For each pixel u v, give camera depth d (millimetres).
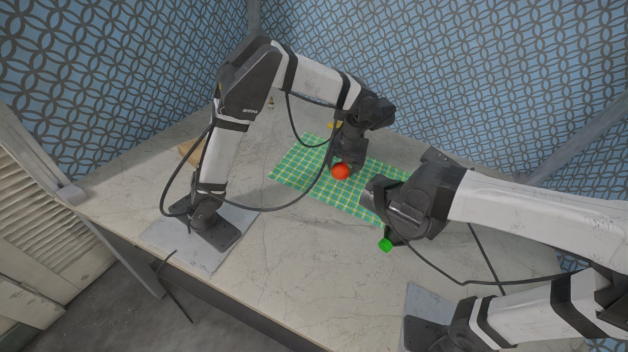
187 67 837
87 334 1037
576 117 828
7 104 480
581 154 844
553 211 264
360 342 512
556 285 329
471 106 931
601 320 263
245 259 589
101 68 603
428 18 816
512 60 799
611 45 694
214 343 1092
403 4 818
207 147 455
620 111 752
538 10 707
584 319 291
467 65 855
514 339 376
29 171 543
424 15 815
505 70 823
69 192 588
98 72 601
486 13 753
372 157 955
